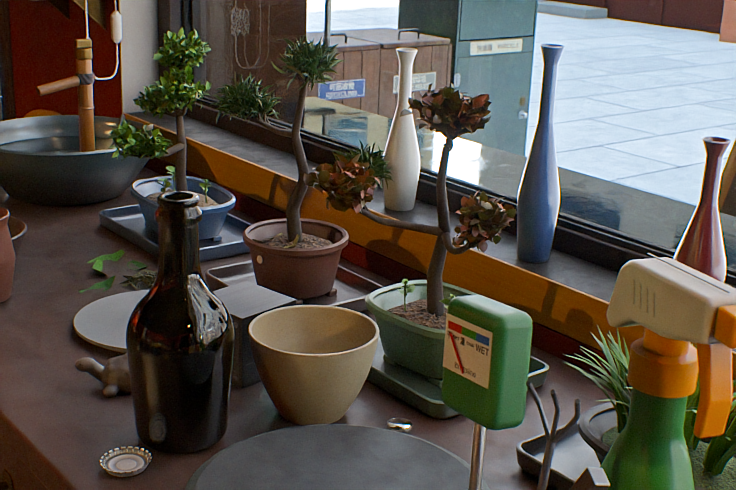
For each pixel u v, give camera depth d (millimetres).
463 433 826
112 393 856
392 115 4256
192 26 1584
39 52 1812
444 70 4362
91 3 1570
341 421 837
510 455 796
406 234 1118
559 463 779
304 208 1259
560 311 963
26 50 1857
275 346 864
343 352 787
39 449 778
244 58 1706
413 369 899
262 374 813
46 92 1359
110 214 1295
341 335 872
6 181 1330
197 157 1442
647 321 525
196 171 1450
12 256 1039
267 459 708
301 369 787
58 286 1091
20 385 875
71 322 1004
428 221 1130
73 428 810
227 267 1115
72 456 771
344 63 4043
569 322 957
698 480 703
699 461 724
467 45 4431
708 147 846
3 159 1299
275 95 1761
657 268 522
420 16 4536
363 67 4103
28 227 1272
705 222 860
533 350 982
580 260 1027
